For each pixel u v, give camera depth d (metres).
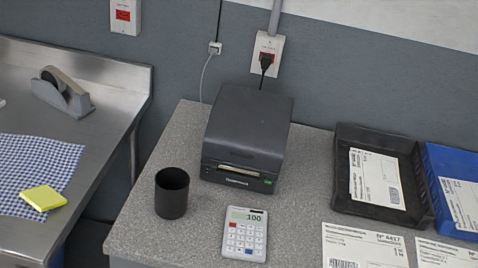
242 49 1.342
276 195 1.166
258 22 1.282
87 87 1.436
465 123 1.351
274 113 1.131
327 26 1.252
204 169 1.139
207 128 1.095
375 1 1.187
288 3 1.234
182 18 1.316
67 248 1.754
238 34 1.315
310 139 1.381
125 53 1.422
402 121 1.387
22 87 1.387
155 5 1.307
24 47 1.429
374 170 1.293
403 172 1.310
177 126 1.339
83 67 1.435
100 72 1.435
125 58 1.433
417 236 1.117
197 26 1.323
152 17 1.331
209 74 1.413
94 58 1.407
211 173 1.143
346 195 1.197
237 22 1.293
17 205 1.015
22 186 1.063
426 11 1.176
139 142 1.635
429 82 1.294
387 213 1.163
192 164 1.215
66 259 1.713
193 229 1.038
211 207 1.101
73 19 1.382
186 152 1.251
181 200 1.021
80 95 1.277
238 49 1.344
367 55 1.281
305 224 1.099
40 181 1.085
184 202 1.036
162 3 1.299
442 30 1.198
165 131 1.312
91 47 1.431
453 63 1.246
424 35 1.216
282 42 1.261
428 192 1.173
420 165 1.277
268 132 1.093
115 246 0.969
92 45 1.426
